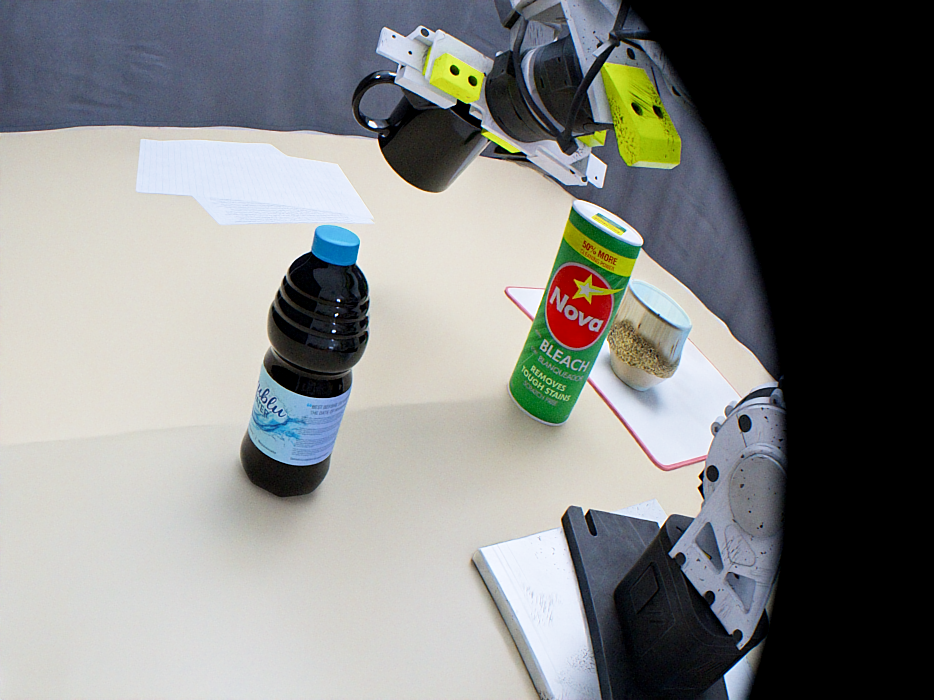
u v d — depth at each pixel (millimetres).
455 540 358
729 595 185
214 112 939
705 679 213
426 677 295
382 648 312
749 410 167
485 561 331
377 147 930
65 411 458
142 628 334
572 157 304
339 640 318
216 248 630
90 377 484
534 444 414
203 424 443
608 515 331
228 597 344
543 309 397
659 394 450
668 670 219
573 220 340
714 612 195
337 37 839
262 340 512
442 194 786
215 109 936
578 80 201
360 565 352
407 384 468
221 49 862
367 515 378
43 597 351
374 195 758
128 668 318
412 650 308
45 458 426
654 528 317
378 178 811
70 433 441
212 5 804
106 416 452
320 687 300
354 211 710
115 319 538
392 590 337
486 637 306
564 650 279
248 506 389
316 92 920
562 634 286
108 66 882
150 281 582
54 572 362
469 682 289
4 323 540
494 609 319
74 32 838
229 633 328
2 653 327
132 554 368
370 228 678
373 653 310
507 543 337
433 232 682
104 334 523
